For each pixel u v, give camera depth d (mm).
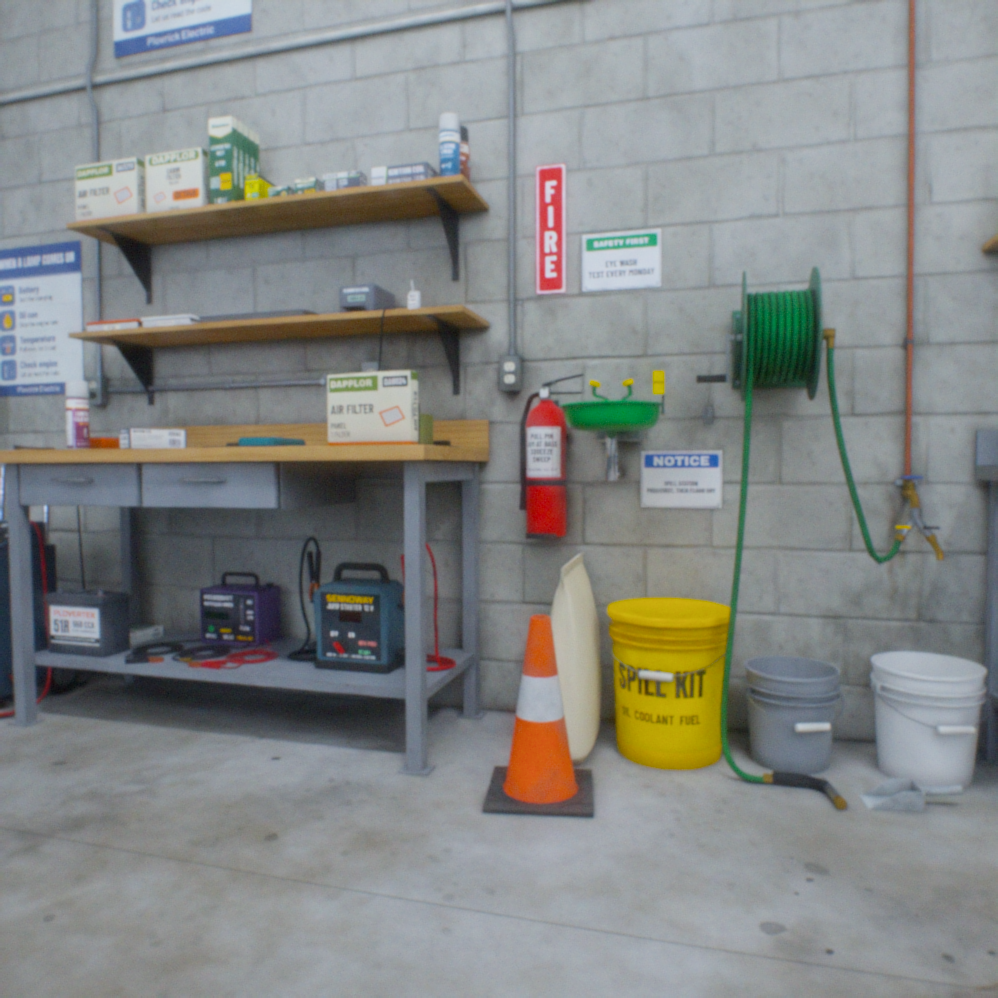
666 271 2405
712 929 1374
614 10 2414
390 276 2665
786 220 2301
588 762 2166
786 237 2303
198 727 2463
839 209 2258
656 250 2406
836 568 2304
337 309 2727
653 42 2386
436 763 2163
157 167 2620
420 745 2085
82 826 1774
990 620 2126
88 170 2702
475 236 2574
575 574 2278
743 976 1243
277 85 2758
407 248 2646
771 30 2288
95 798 1927
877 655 2164
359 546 2742
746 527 2372
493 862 1616
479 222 2568
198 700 2751
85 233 2764
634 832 1747
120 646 2557
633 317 2439
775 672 2282
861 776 2050
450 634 2659
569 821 1804
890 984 1217
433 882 1538
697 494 2403
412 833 1746
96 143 2970
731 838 1714
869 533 2273
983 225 2154
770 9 2286
